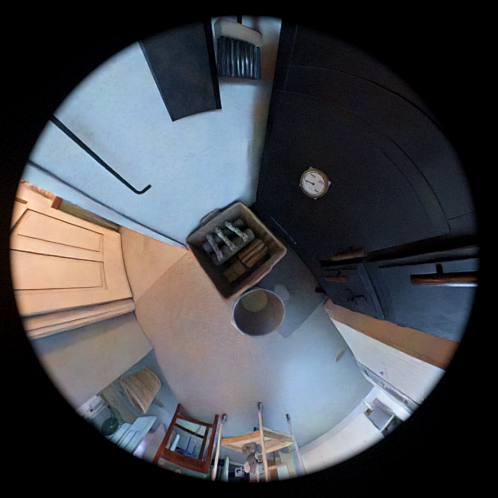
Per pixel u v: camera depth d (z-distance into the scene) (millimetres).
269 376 383
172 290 550
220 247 531
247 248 540
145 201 169
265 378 377
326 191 145
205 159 197
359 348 218
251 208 635
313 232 258
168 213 258
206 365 406
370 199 80
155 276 568
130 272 561
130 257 596
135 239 642
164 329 466
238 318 384
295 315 520
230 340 477
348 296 238
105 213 92
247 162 293
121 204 119
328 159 99
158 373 317
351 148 58
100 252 358
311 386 307
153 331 448
